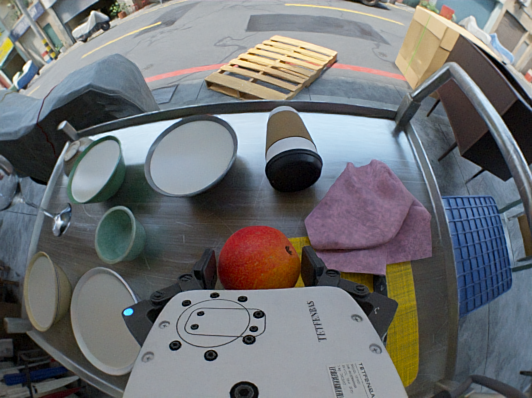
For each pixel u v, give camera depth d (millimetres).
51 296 150
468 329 665
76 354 154
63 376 613
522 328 480
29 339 681
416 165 249
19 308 696
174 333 61
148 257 216
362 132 277
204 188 191
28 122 534
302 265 161
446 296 170
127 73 591
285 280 140
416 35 1236
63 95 467
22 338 662
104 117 620
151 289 200
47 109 492
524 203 83
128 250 185
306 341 57
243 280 138
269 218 230
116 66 550
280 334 61
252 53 1740
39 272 162
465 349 610
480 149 728
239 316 73
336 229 204
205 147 221
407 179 240
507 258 432
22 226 1151
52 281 158
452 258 175
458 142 885
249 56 1621
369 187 231
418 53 1304
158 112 301
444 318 158
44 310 140
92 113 577
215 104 294
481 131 658
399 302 176
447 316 158
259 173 255
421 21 1070
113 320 145
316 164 192
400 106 262
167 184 204
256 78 1446
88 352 124
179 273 208
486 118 123
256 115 299
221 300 85
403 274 189
